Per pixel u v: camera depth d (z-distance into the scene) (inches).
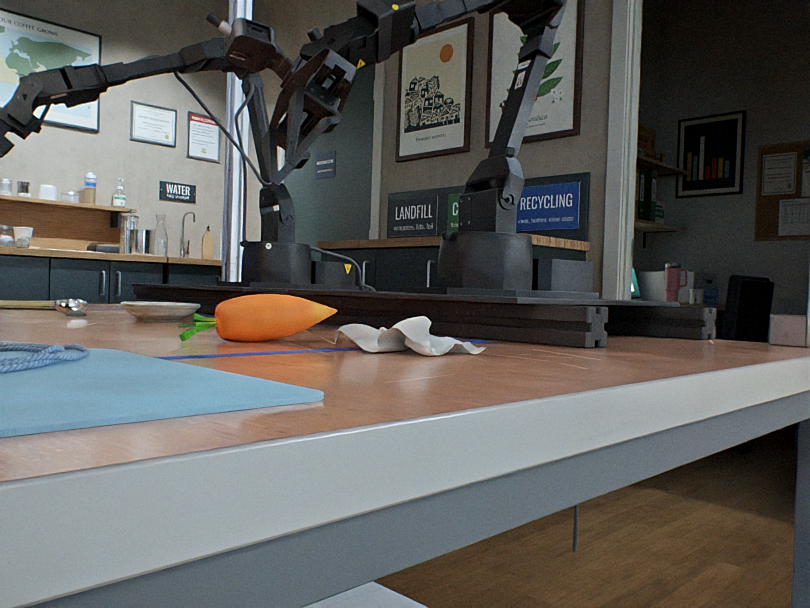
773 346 31.25
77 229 166.51
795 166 166.47
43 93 41.81
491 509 13.10
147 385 12.68
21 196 154.38
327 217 167.95
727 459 132.98
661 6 190.36
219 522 8.52
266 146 29.91
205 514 8.38
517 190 35.87
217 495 8.49
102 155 171.01
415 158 145.78
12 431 8.70
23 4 157.43
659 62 190.74
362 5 32.26
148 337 24.82
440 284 36.60
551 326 27.54
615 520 94.53
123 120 174.33
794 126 167.26
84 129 167.31
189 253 183.88
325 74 28.12
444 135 140.31
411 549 11.57
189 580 8.70
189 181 187.45
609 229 114.67
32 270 141.57
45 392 11.53
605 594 70.95
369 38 32.56
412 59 146.92
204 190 190.66
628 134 113.91
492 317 29.58
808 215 164.39
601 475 16.04
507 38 129.44
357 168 160.35
